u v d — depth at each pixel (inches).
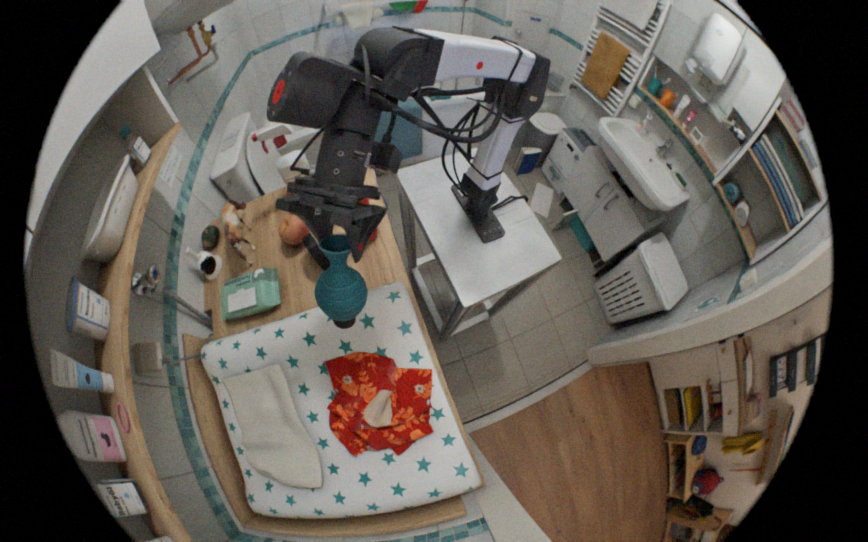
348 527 11.67
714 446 22.65
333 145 8.82
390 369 18.73
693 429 29.72
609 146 38.65
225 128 30.85
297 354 18.16
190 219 21.53
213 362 16.49
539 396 49.94
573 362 52.85
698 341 21.29
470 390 51.01
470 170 21.24
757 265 14.01
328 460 15.69
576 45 43.50
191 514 5.10
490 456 44.87
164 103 9.22
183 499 5.63
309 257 23.61
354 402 17.20
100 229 4.81
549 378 51.66
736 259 23.16
